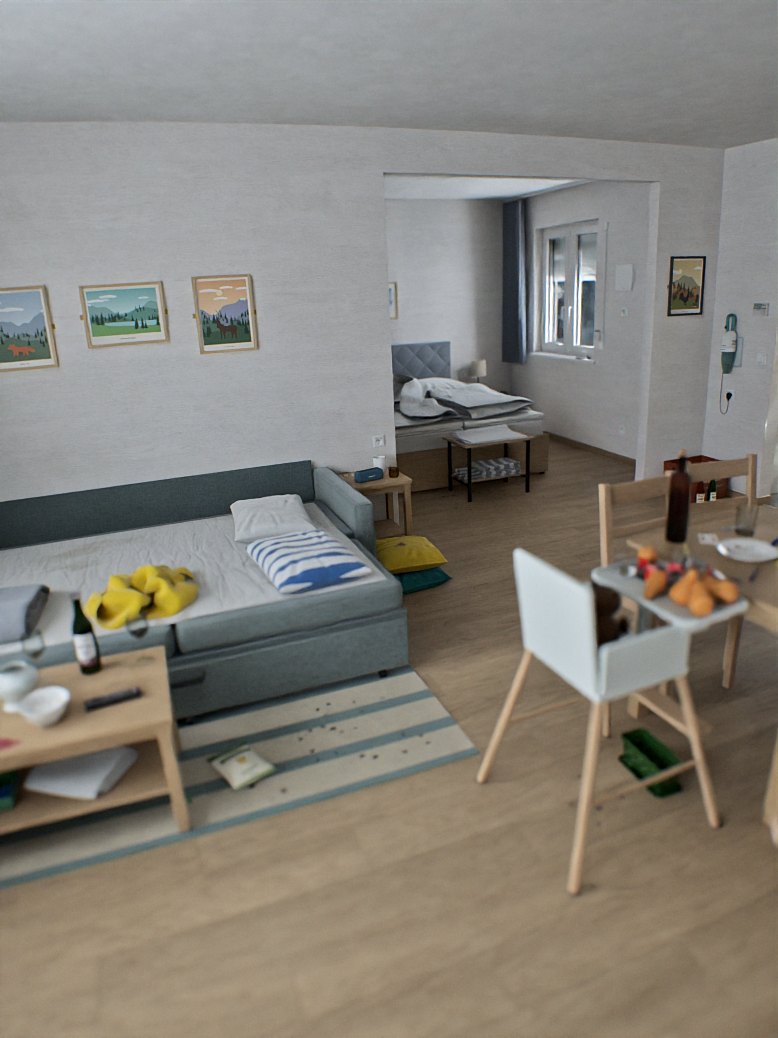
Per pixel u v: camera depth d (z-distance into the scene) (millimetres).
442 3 2181
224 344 3928
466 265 7597
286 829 2202
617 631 1997
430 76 2977
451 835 2148
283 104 3315
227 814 2269
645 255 5774
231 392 4026
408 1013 1594
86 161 3416
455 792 2337
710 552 2348
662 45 2627
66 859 2088
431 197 7109
